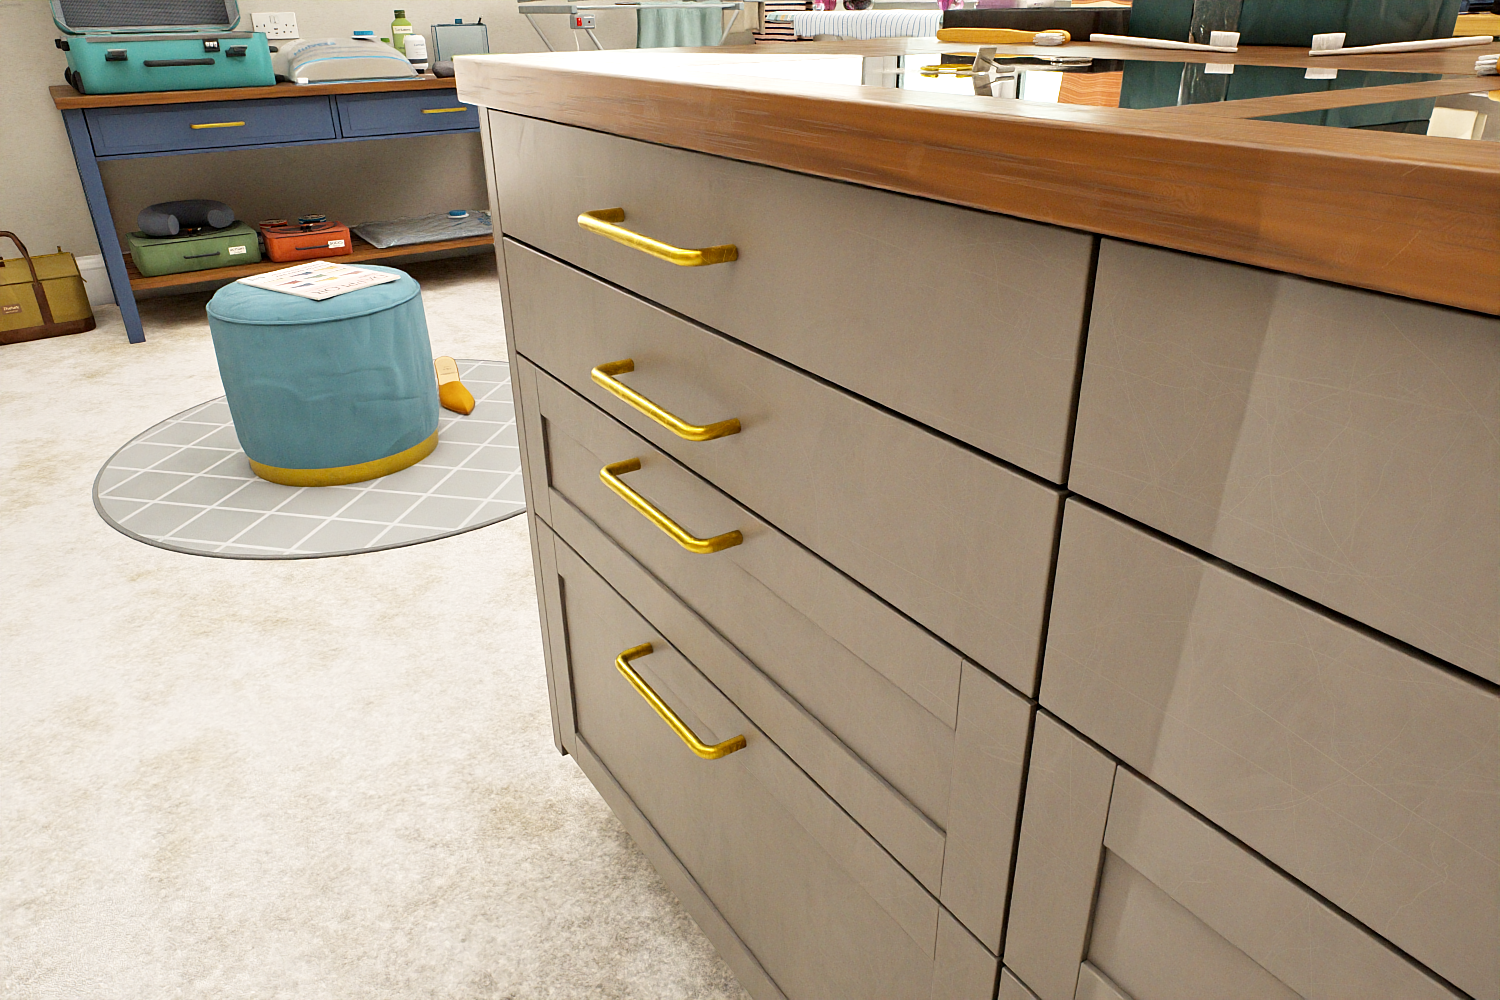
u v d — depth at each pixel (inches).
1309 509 14.65
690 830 39.19
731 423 27.72
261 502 85.41
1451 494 13.00
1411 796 14.43
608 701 43.59
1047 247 17.46
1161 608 17.32
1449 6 36.04
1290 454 14.69
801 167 21.72
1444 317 12.56
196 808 53.24
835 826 28.95
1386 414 13.43
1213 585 16.33
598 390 35.58
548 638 48.08
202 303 143.80
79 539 80.38
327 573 75.06
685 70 28.45
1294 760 15.88
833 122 20.48
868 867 27.94
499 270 41.12
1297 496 14.76
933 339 20.46
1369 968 15.68
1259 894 17.09
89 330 132.00
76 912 47.22
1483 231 11.47
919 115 18.42
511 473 90.00
